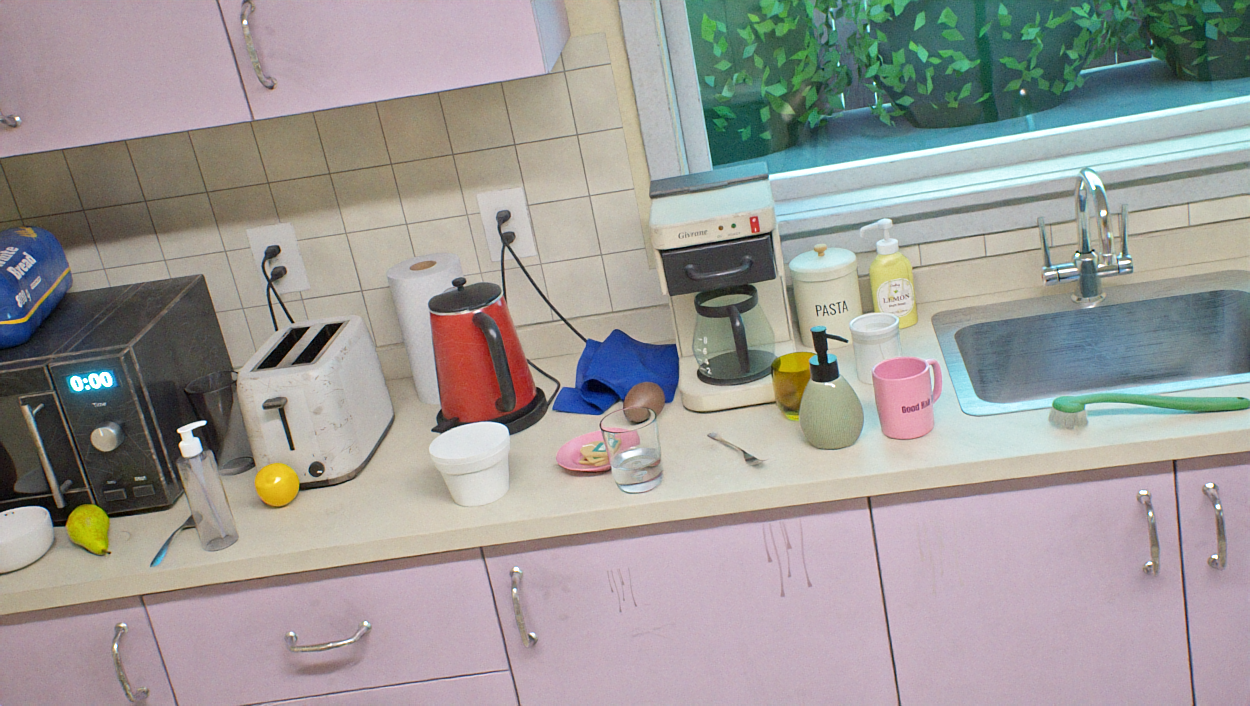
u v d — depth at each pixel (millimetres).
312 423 2247
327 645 2141
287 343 2403
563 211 2551
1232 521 2033
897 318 2272
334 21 2132
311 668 2207
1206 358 2422
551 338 2622
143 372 2268
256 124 2525
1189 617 2091
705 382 2306
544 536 2079
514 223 2562
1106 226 2216
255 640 2194
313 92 2172
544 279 2599
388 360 2656
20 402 2250
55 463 2284
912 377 2052
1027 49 5959
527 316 2627
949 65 5950
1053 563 2073
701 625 2144
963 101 6083
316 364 2251
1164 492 2023
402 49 2141
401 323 2496
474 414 2338
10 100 2204
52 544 2284
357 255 2602
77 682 2236
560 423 2357
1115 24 6002
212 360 2519
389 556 2105
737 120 6173
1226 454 1998
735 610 2132
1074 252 2421
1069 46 6002
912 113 6215
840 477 2022
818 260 2417
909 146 6024
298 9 2129
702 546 2096
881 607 2116
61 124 2213
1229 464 2003
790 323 2396
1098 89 6293
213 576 2132
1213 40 5968
